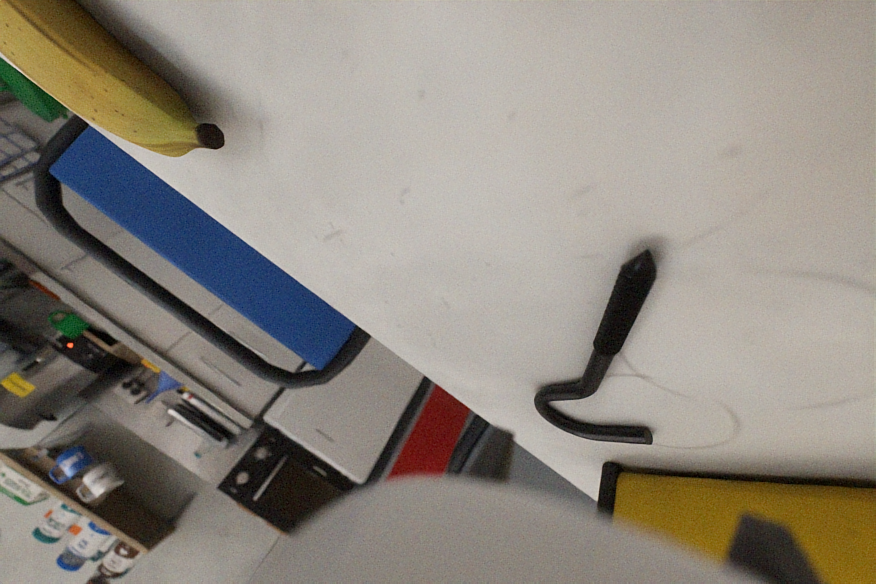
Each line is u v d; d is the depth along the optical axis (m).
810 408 0.095
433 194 0.109
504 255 0.113
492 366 0.178
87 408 1.321
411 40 0.076
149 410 1.376
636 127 0.067
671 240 0.080
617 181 0.077
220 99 0.127
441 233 0.121
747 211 0.067
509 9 0.063
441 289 0.148
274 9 0.087
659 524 0.147
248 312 0.345
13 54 0.114
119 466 1.289
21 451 1.050
